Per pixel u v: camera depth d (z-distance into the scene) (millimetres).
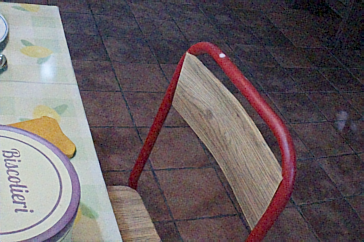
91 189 579
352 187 1882
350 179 1929
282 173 650
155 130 991
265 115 703
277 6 3624
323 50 3091
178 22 2963
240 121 778
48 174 457
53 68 801
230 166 794
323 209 1731
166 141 1924
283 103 2385
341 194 1831
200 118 886
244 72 2587
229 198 1700
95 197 568
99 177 601
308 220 1663
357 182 1918
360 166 2026
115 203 973
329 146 2124
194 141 1963
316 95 2531
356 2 3011
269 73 2639
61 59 832
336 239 1591
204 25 3010
